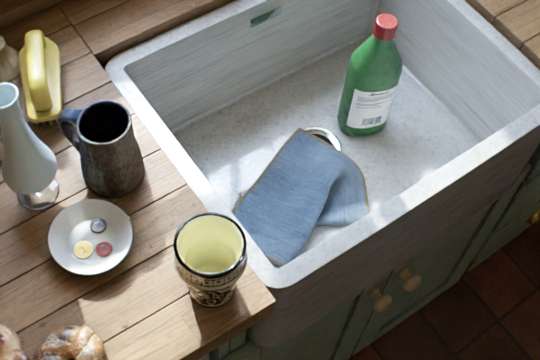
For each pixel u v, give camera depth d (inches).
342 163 50.49
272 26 49.90
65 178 38.58
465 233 58.32
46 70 40.59
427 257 56.20
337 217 48.51
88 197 38.05
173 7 45.54
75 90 41.70
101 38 43.90
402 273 52.54
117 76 43.37
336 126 53.05
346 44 57.25
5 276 35.40
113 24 44.56
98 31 44.20
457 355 71.88
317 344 55.90
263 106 53.63
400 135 52.96
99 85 41.97
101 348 32.96
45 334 33.97
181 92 49.35
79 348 32.65
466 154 41.76
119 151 35.31
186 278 32.15
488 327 73.61
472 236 60.99
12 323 34.13
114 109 36.21
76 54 43.15
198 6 45.72
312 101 54.12
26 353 33.39
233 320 34.97
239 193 49.43
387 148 52.29
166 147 40.87
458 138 53.14
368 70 46.72
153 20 44.87
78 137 34.97
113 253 36.01
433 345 72.36
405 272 52.55
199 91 50.52
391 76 47.33
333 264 38.62
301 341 52.04
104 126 37.50
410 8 52.35
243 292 35.76
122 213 36.62
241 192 49.56
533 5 47.82
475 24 47.43
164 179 38.88
